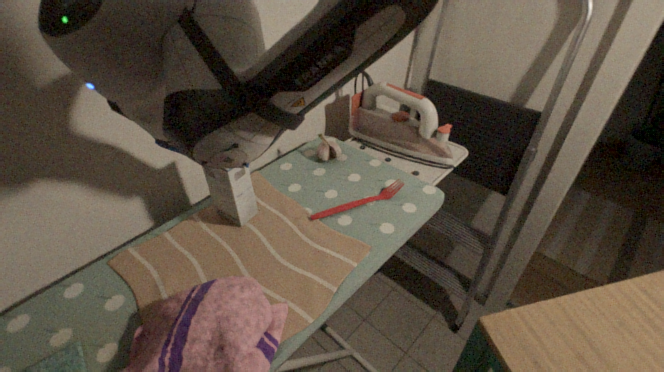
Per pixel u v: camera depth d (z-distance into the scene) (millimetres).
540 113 921
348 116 1031
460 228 1226
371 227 647
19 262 552
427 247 1571
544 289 1539
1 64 438
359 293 1541
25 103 472
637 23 733
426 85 1110
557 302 531
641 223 1827
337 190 731
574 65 858
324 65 250
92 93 525
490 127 1017
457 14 993
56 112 502
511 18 904
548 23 854
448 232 1226
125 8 273
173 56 289
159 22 293
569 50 818
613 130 2351
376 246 612
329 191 729
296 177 767
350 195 718
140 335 478
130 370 430
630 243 1725
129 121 582
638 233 1774
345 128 1047
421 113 776
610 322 505
